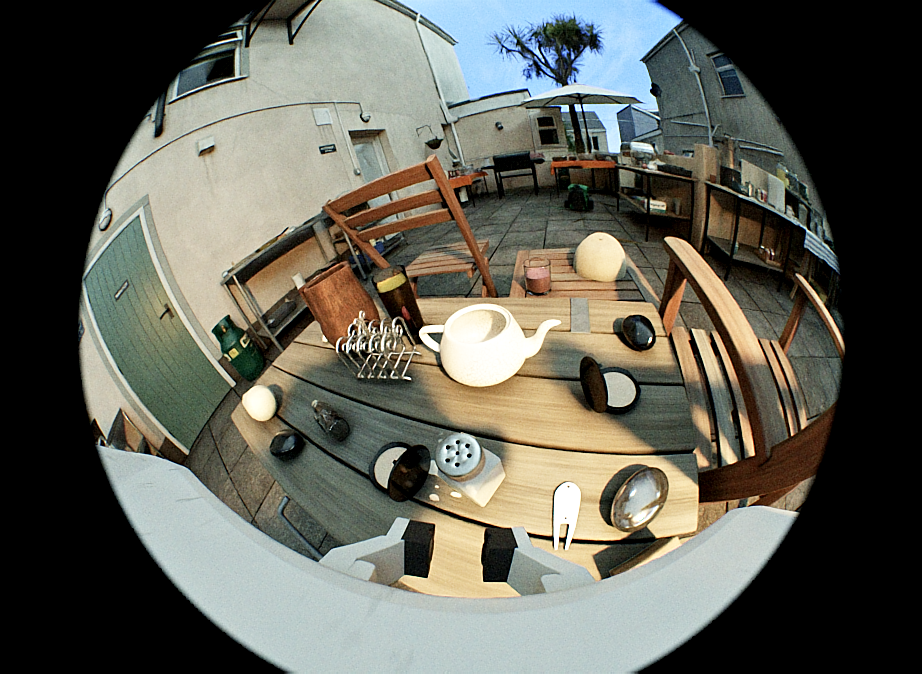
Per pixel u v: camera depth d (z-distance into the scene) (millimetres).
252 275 1710
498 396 320
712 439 469
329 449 302
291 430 311
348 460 283
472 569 152
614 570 102
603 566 117
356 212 2895
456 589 135
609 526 149
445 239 2974
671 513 126
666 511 131
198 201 943
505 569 50
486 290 984
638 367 285
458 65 4930
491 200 4899
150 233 522
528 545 53
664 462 174
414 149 3829
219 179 1072
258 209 1611
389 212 666
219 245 1303
